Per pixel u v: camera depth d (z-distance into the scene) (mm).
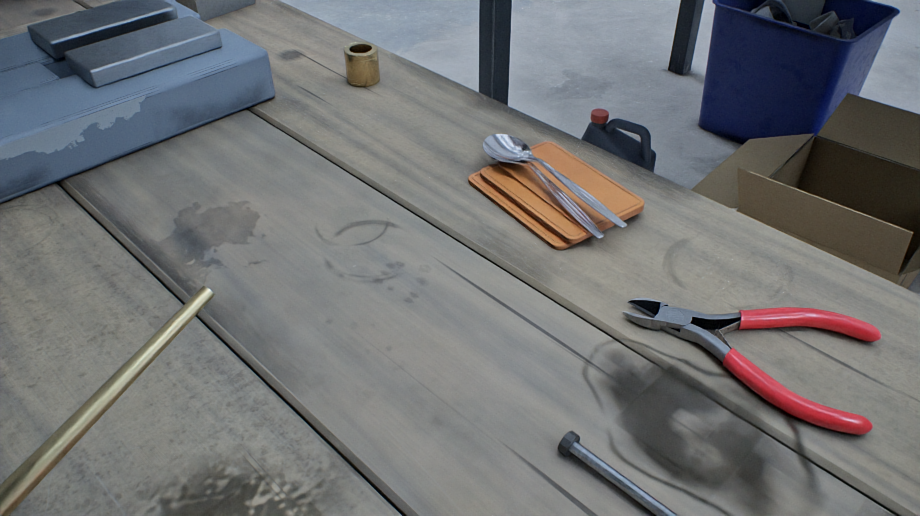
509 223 523
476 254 497
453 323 447
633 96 2579
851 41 1949
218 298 465
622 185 558
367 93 671
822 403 400
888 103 2529
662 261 491
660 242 506
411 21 3084
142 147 597
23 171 541
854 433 380
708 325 439
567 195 518
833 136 1886
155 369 421
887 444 380
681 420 392
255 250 501
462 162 584
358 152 595
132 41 612
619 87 2631
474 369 419
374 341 436
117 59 586
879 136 1856
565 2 3233
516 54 2840
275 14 810
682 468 369
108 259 495
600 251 499
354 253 498
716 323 438
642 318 439
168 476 367
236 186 559
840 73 2025
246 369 421
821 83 2054
